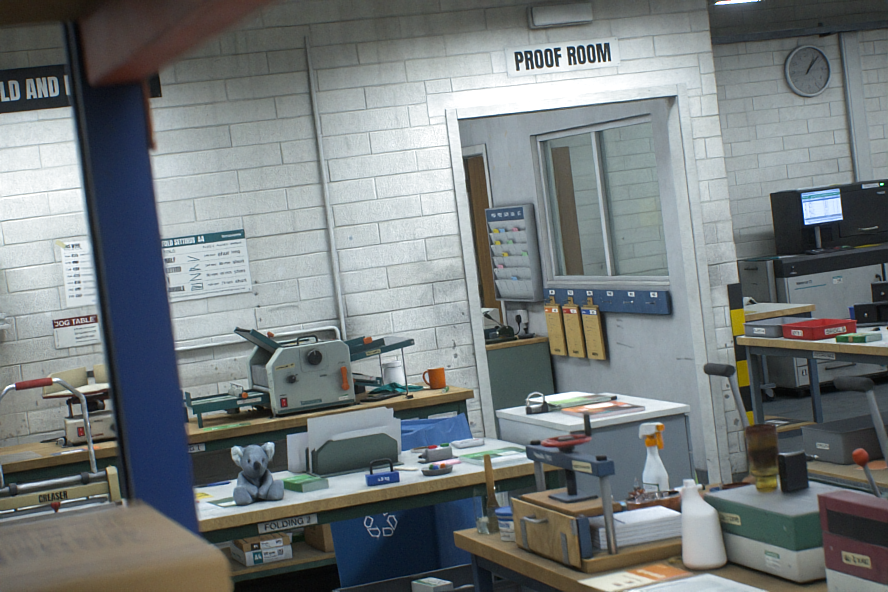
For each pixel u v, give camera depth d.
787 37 14.433
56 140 8.673
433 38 9.256
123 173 1.210
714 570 4.139
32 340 8.648
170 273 8.846
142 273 1.215
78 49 1.200
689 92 9.705
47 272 8.667
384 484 6.338
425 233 9.253
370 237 9.163
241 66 8.949
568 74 9.487
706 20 9.732
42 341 8.663
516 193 12.283
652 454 5.003
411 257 9.231
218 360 8.929
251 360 8.759
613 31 9.564
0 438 8.606
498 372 11.912
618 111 10.611
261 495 6.278
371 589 7.007
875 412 3.733
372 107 9.159
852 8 14.662
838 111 14.631
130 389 1.213
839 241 13.747
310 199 9.064
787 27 14.481
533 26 9.375
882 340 8.473
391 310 9.202
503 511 4.798
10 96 8.600
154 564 0.901
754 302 11.093
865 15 14.699
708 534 4.139
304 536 8.773
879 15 14.741
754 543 4.043
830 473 8.857
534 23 9.357
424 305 9.255
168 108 8.839
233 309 8.949
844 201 13.753
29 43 8.629
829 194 13.534
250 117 8.965
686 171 9.695
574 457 4.391
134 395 1.214
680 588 3.997
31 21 1.168
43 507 6.284
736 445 9.814
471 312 9.322
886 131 14.771
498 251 12.583
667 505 4.791
